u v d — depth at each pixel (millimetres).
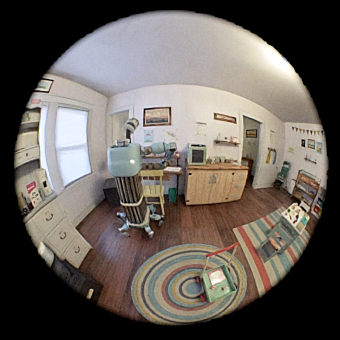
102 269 355
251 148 2779
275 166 1782
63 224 316
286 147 1422
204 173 1474
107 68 573
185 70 949
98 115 1411
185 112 1629
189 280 410
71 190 870
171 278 449
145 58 612
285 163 1518
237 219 1169
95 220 1085
